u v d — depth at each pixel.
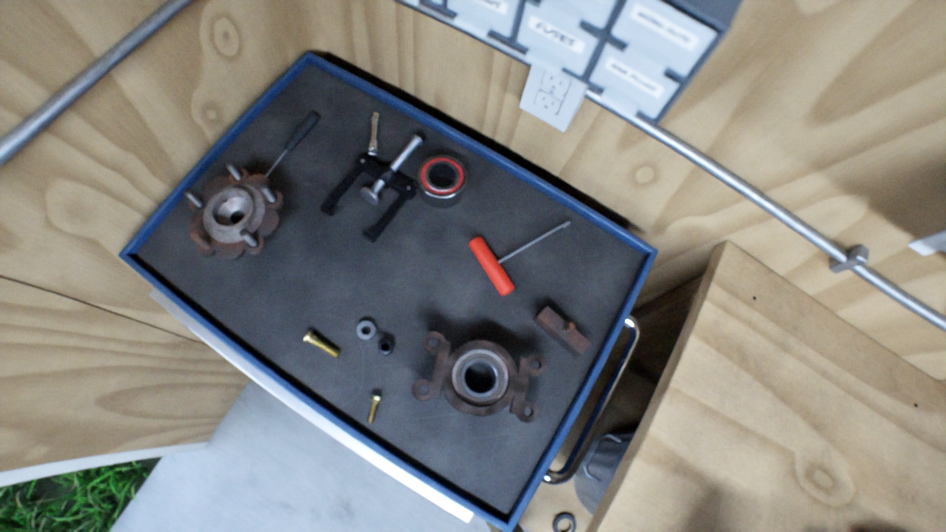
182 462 1.233
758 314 0.598
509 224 0.665
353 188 0.659
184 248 0.604
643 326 0.953
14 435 0.577
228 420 1.291
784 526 0.505
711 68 0.429
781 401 0.560
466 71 0.652
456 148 0.698
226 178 0.587
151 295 0.621
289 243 0.623
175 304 0.622
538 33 0.346
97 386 0.690
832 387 0.573
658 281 0.852
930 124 0.342
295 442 1.295
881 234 0.459
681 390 0.553
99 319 0.624
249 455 1.266
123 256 0.575
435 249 0.641
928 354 0.565
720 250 0.635
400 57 0.706
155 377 0.845
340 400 0.563
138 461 1.219
